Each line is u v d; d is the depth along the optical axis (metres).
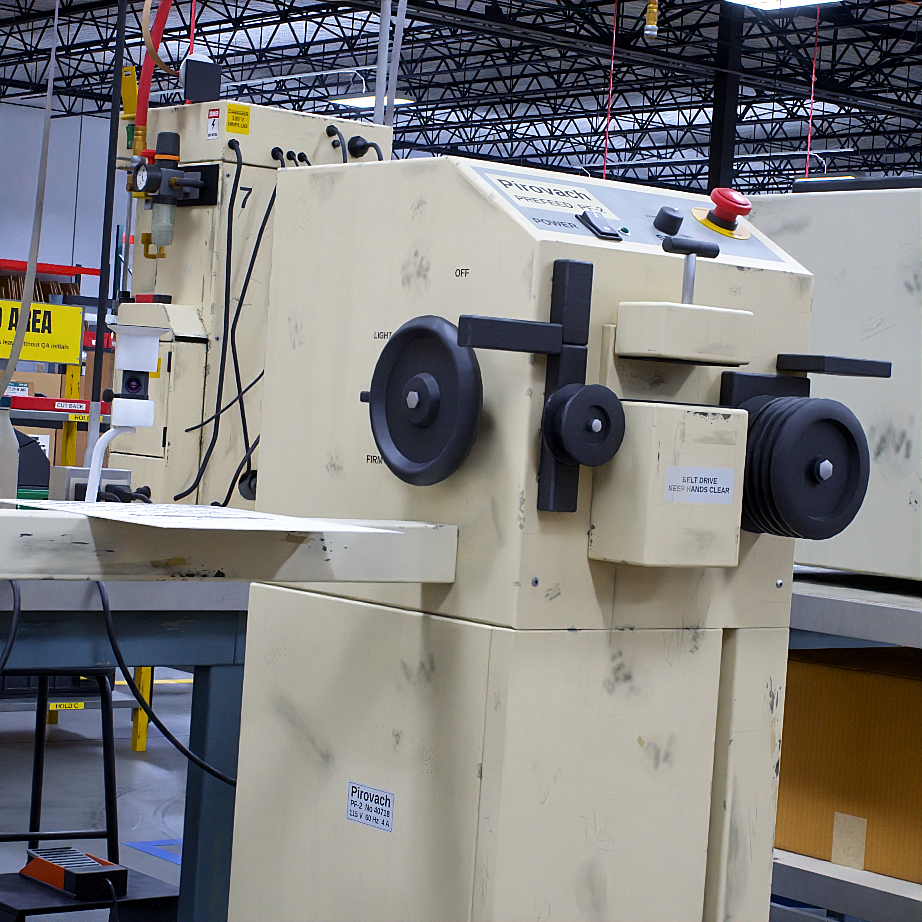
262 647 2.213
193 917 2.782
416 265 2.048
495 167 2.038
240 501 3.453
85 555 1.759
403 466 1.983
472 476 1.975
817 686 2.733
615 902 2.017
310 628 2.153
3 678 6.052
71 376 6.597
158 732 6.606
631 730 2.017
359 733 2.086
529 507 1.928
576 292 1.920
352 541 1.915
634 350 1.936
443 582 1.979
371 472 2.088
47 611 2.625
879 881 2.614
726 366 1.985
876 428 2.693
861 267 2.721
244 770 2.229
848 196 2.741
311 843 2.138
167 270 3.504
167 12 3.525
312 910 2.132
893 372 2.676
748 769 2.111
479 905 1.945
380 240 2.091
